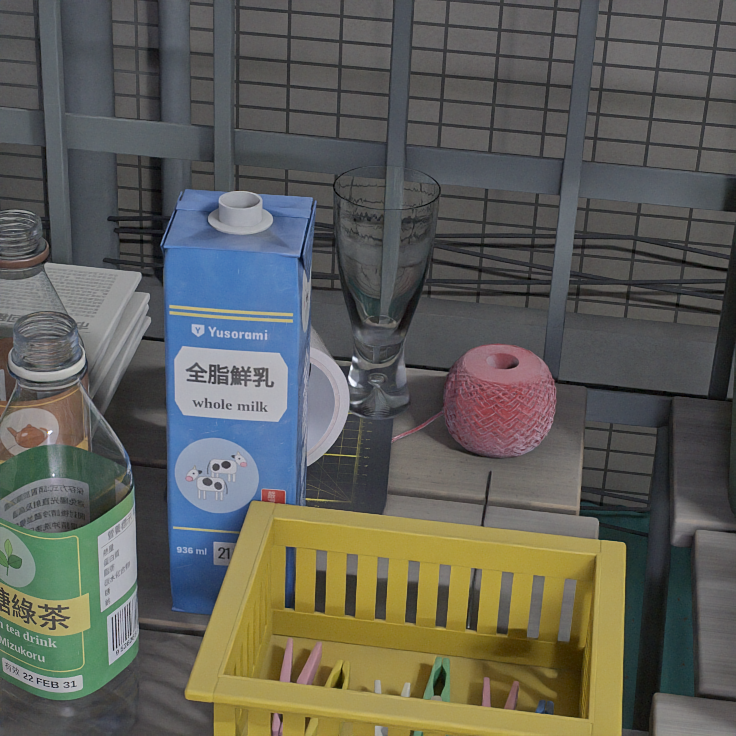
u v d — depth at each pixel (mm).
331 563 922
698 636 973
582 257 3564
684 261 3537
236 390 895
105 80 3398
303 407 928
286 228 880
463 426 1103
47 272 1191
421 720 785
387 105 3461
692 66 3339
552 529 1052
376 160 1182
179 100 3424
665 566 1194
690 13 3290
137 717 896
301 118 3500
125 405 1152
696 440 1144
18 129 1207
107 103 3424
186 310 874
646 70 3355
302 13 3393
